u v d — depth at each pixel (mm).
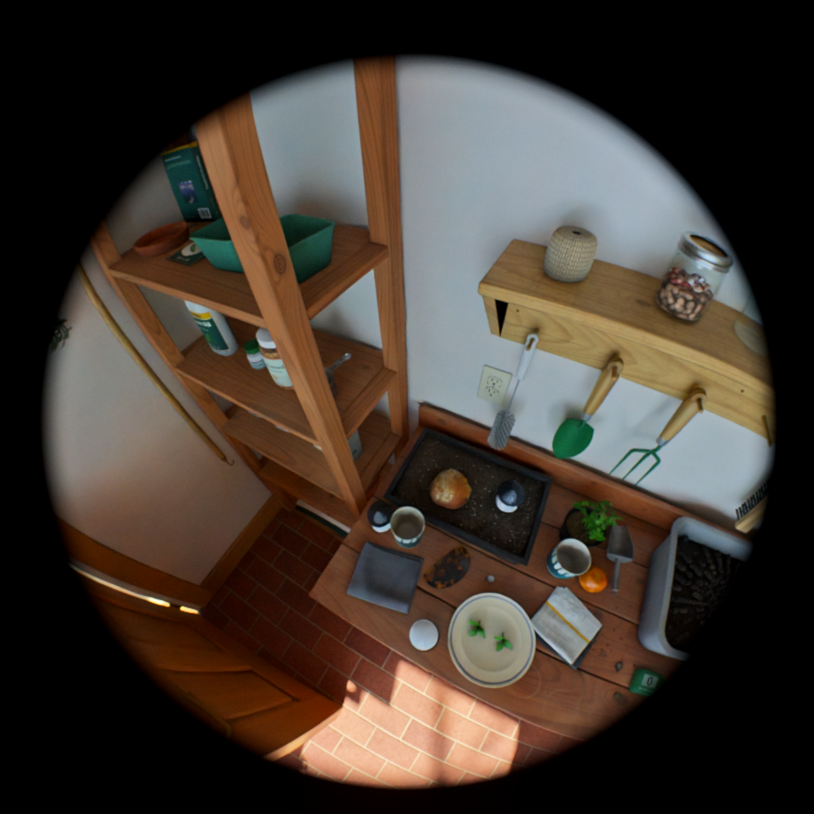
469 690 599
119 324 745
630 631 643
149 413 916
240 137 259
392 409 969
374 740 1119
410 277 673
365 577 732
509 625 665
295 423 727
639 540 769
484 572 745
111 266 611
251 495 1511
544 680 601
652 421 624
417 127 449
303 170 595
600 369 586
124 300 683
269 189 315
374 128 423
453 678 614
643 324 366
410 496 825
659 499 768
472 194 492
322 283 492
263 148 592
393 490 837
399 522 790
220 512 1356
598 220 430
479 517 789
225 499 1358
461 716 1169
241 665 1050
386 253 570
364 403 760
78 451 744
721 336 356
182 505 1152
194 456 1132
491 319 564
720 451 580
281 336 445
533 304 409
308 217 495
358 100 398
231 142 254
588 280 428
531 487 831
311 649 1337
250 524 1557
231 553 1491
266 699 877
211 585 1428
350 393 779
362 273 531
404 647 653
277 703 897
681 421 513
